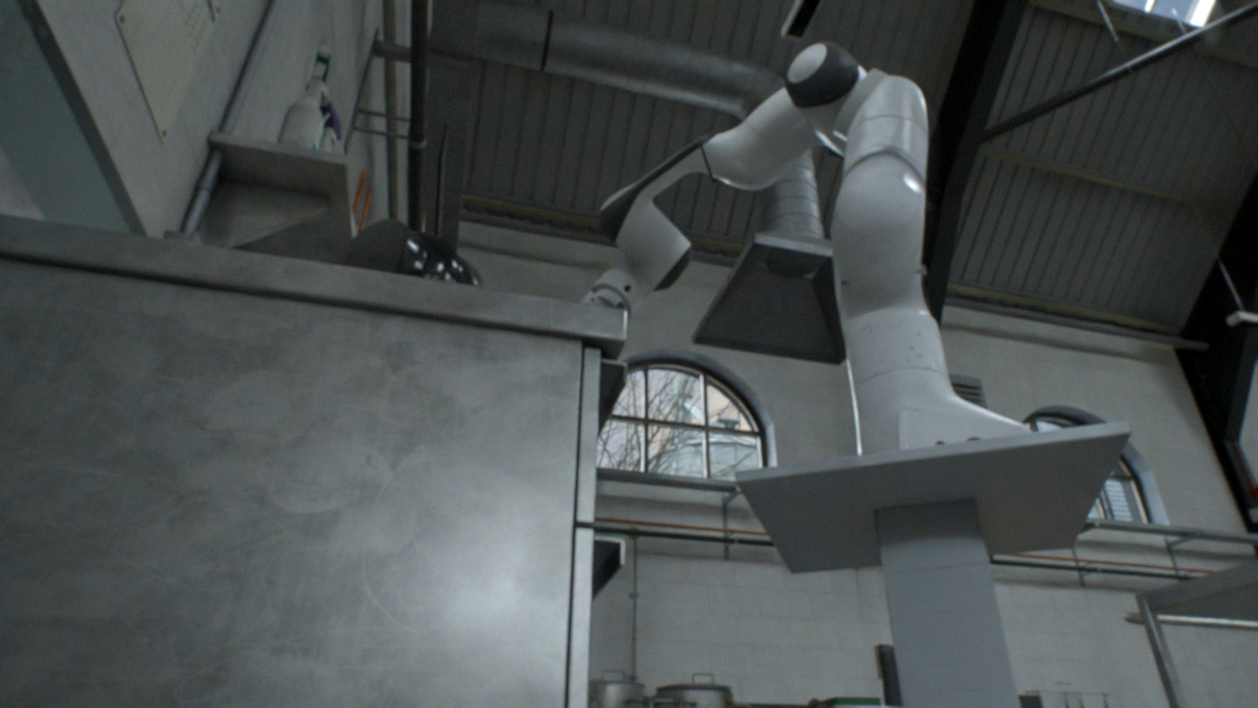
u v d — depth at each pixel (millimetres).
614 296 1341
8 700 518
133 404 630
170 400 640
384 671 586
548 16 5207
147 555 580
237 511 612
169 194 1145
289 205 1344
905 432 792
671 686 5126
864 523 825
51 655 535
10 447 591
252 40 1418
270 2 1468
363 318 724
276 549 607
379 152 3142
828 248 4356
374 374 700
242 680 558
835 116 1131
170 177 1140
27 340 632
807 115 1159
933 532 758
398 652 595
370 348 712
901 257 904
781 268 5102
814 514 799
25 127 781
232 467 628
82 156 892
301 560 608
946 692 689
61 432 605
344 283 726
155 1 1015
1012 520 820
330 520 629
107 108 934
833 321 5285
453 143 3067
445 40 2654
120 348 649
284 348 689
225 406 650
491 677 605
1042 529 847
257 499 621
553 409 733
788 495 751
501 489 681
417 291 743
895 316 880
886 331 873
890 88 1056
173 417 634
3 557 555
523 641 624
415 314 738
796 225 4897
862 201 880
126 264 676
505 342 754
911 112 1033
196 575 583
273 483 630
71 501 584
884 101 1043
